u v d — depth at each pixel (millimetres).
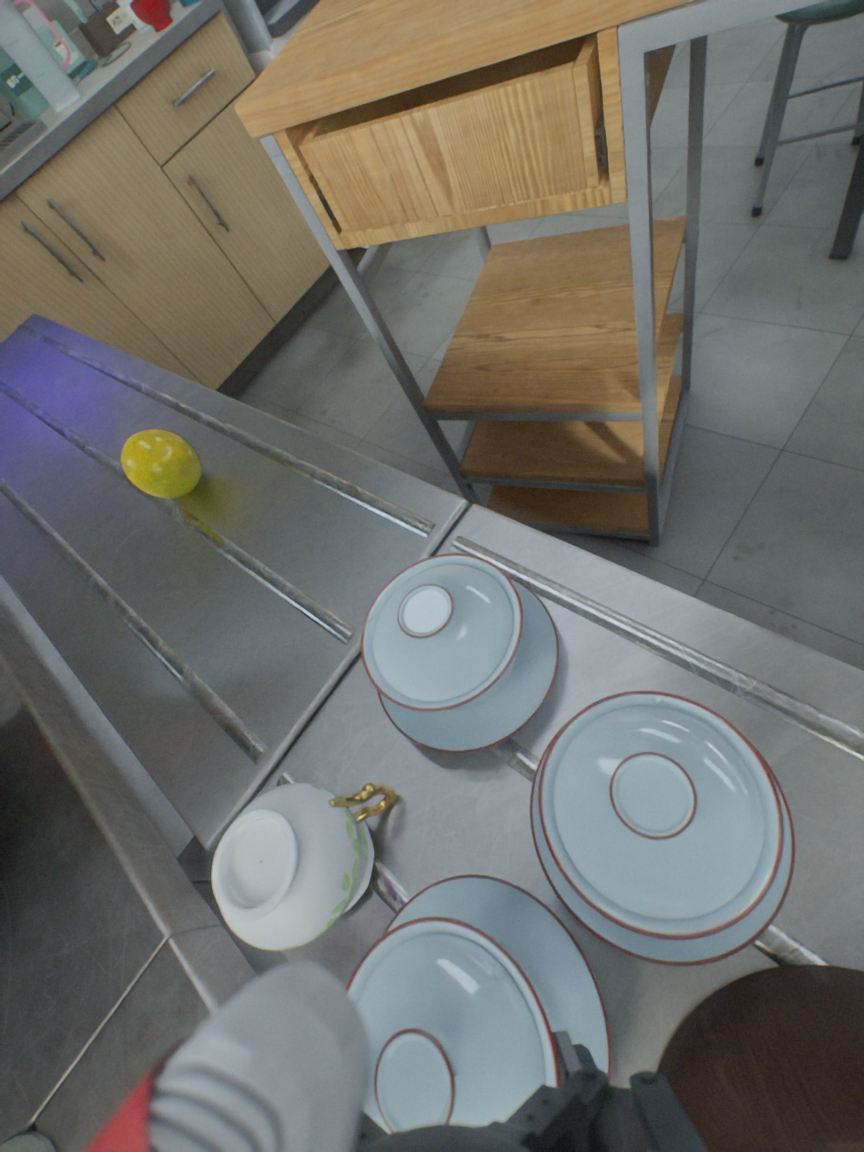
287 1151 68
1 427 784
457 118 578
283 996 78
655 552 1257
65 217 1494
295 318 2258
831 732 268
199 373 1985
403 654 289
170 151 1647
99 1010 278
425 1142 109
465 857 301
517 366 1012
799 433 1271
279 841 264
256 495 512
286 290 2106
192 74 1611
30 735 389
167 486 510
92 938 298
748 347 1435
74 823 339
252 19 1692
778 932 241
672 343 1197
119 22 1665
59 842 336
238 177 1817
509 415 1001
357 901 310
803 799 261
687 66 2178
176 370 1921
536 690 318
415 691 283
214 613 458
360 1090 80
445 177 639
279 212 1964
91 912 306
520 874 288
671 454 1334
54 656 507
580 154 573
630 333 952
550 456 1168
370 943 297
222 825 363
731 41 2152
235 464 546
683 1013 240
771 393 1346
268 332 2121
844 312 1383
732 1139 190
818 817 256
